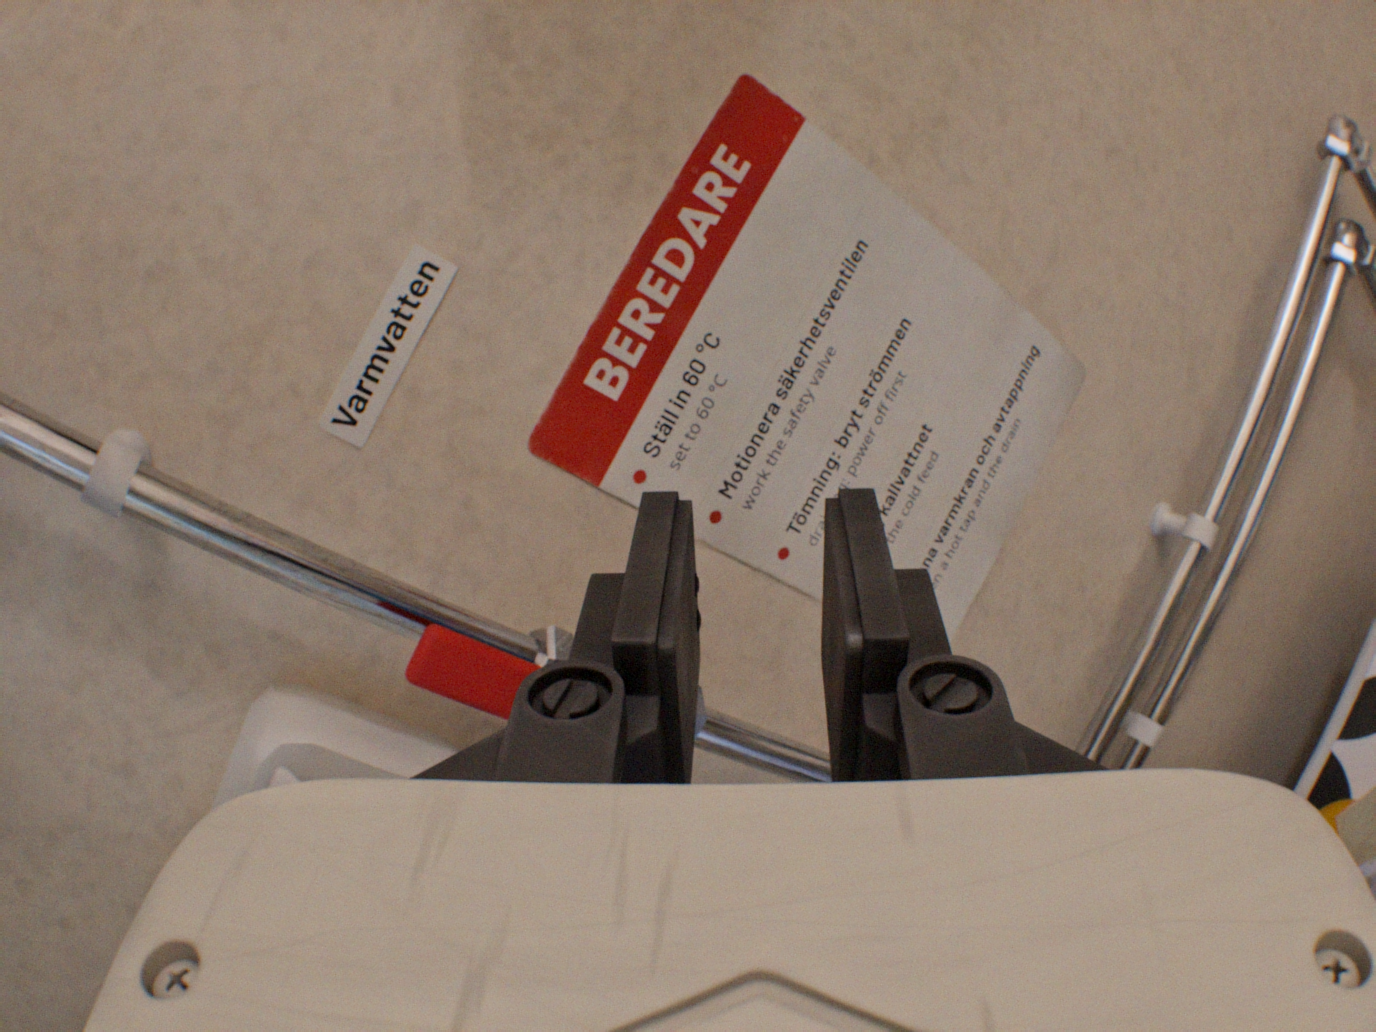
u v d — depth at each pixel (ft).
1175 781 0.217
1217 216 1.382
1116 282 1.306
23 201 0.681
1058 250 1.237
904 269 1.130
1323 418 1.709
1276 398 1.594
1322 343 1.445
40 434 0.665
